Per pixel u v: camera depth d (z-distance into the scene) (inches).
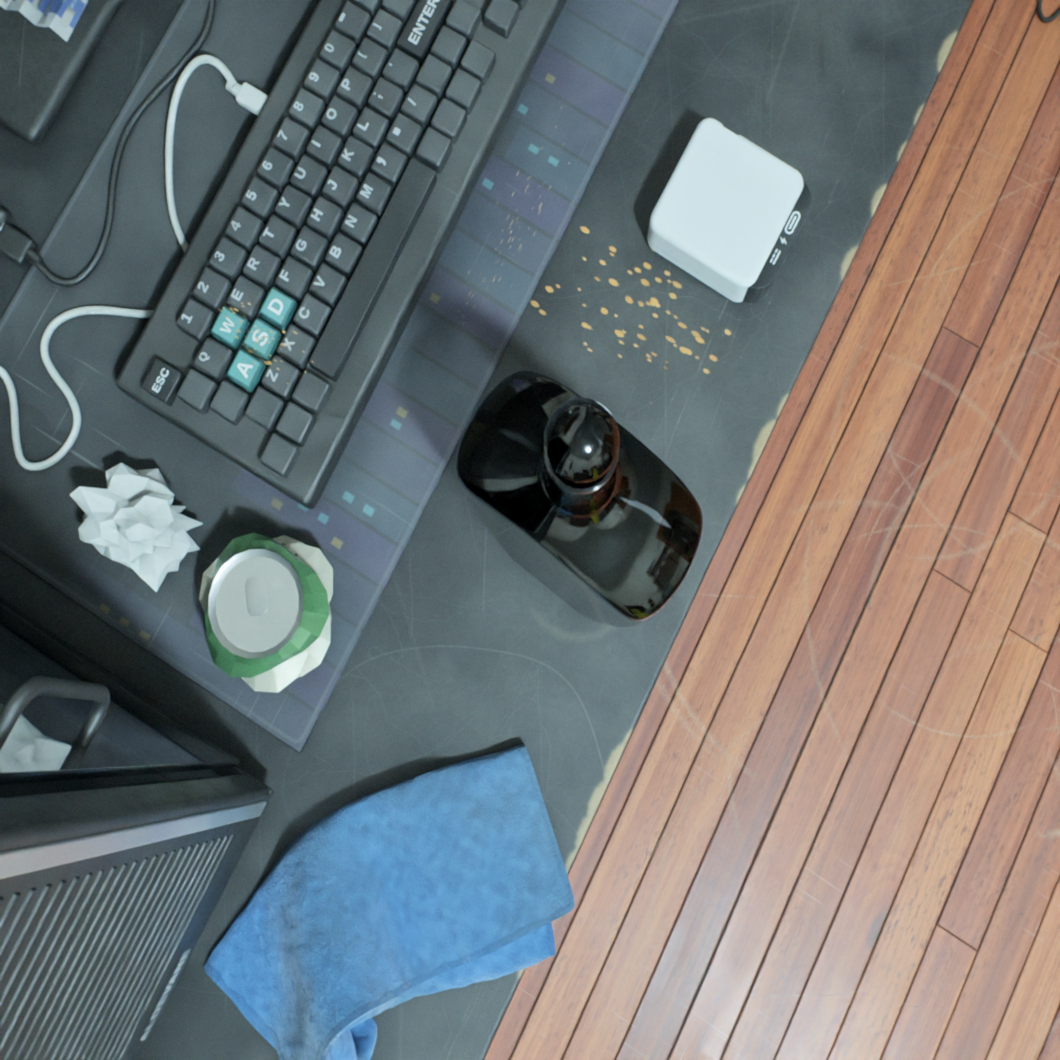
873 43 27.59
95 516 24.72
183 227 26.96
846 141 27.20
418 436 26.10
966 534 55.50
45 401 26.34
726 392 26.28
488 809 24.41
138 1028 22.25
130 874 17.28
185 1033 24.25
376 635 25.51
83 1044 18.96
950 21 27.65
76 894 15.54
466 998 24.28
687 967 52.53
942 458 56.10
